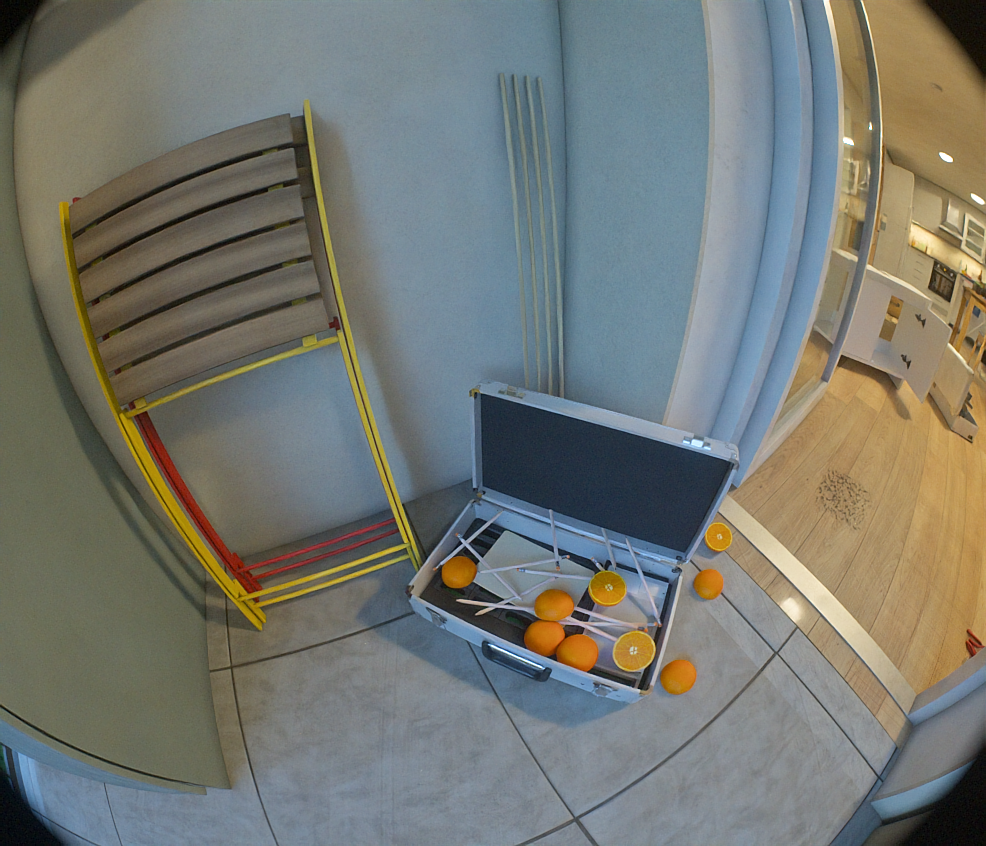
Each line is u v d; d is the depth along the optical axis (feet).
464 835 1.041
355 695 1.735
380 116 1.454
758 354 1.976
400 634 2.089
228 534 2.334
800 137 1.116
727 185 1.317
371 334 2.114
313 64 1.139
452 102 1.548
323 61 1.151
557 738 1.505
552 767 1.363
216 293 1.248
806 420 3.428
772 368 2.190
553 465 2.215
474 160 1.795
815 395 3.353
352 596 2.310
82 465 1.237
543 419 2.089
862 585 1.729
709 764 1.168
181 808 0.757
